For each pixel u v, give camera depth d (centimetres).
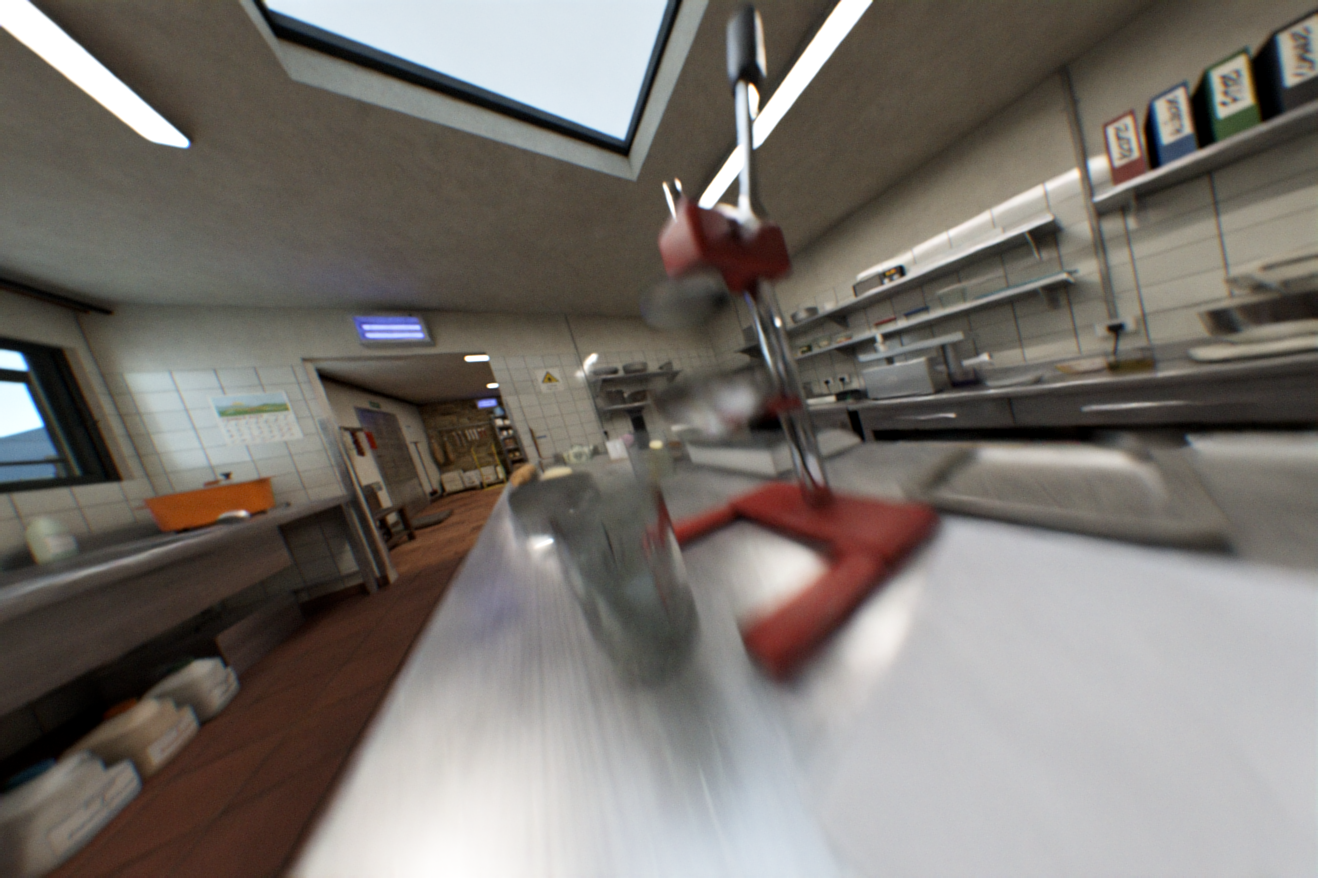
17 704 58.1
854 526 22.7
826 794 9.3
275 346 163.5
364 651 116.5
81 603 69.5
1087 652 12.0
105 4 57.3
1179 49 90.1
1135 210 98.0
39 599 62.8
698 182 129.6
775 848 8.4
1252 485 21.5
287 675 110.4
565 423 239.9
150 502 115.9
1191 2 86.9
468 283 176.0
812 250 203.7
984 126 125.6
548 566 29.1
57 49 58.7
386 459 361.7
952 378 151.5
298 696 98.7
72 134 75.6
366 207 112.2
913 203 152.1
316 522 164.5
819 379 229.0
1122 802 8.1
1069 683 11.1
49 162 80.6
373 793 11.7
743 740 11.2
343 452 176.1
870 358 150.9
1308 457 17.4
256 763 77.4
